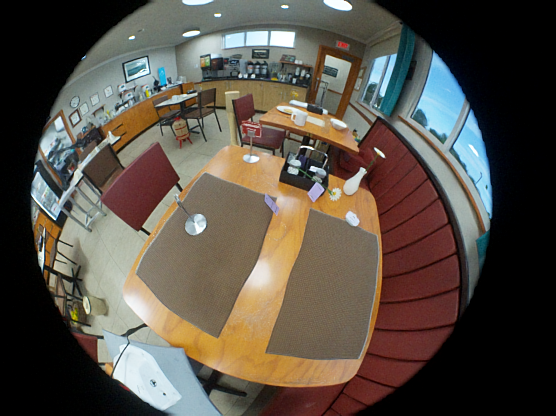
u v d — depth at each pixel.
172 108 2.840
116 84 1.037
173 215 0.356
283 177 0.443
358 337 0.173
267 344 0.189
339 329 0.199
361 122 1.543
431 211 0.300
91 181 0.486
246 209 0.390
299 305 0.246
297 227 0.370
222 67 2.170
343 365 0.124
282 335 0.202
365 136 1.186
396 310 0.277
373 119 1.162
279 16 0.821
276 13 0.713
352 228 0.373
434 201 0.294
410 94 0.393
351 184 0.420
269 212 0.389
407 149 0.533
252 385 0.346
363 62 1.180
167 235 0.318
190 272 0.273
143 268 0.250
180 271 0.270
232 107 1.050
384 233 0.645
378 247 0.333
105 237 0.857
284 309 0.241
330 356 0.152
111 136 0.725
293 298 0.256
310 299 0.255
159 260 0.274
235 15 0.778
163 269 0.263
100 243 0.794
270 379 0.123
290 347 0.181
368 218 0.403
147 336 0.451
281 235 0.353
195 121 2.533
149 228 1.043
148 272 0.248
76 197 1.035
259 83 2.228
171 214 0.357
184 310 0.214
